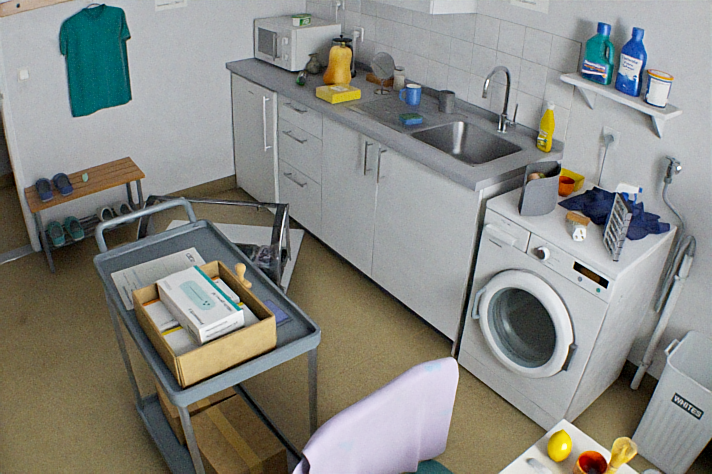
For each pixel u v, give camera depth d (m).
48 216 3.109
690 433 1.810
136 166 3.173
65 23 2.604
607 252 1.821
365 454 1.323
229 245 1.802
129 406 2.205
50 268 2.938
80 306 2.736
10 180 3.894
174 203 1.891
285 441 1.986
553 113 2.317
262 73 3.231
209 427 1.792
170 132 3.434
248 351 1.361
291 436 2.155
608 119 2.178
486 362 2.370
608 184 2.278
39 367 2.325
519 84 2.487
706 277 1.991
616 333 2.028
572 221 1.970
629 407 2.299
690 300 2.080
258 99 3.282
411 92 2.763
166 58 3.181
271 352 1.386
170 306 1.394
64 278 2.930
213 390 1.300
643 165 2.107
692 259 1.994
